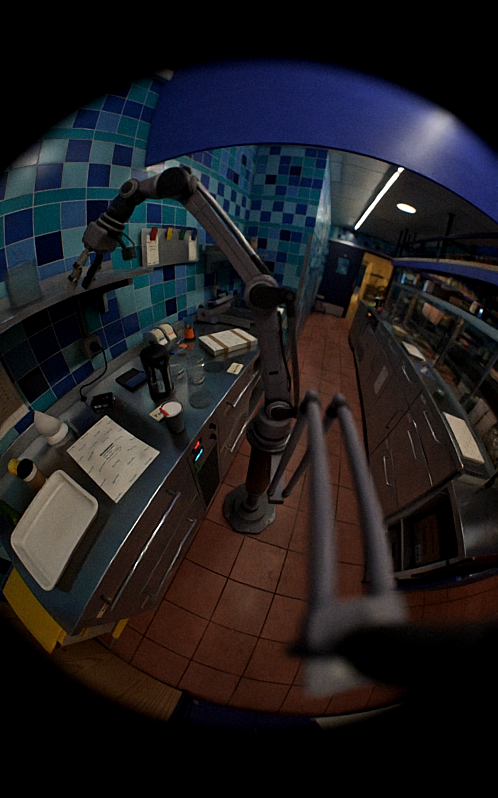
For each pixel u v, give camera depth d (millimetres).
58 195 223
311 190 1141
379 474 1286
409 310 1870
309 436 198
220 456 1059
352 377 2783
